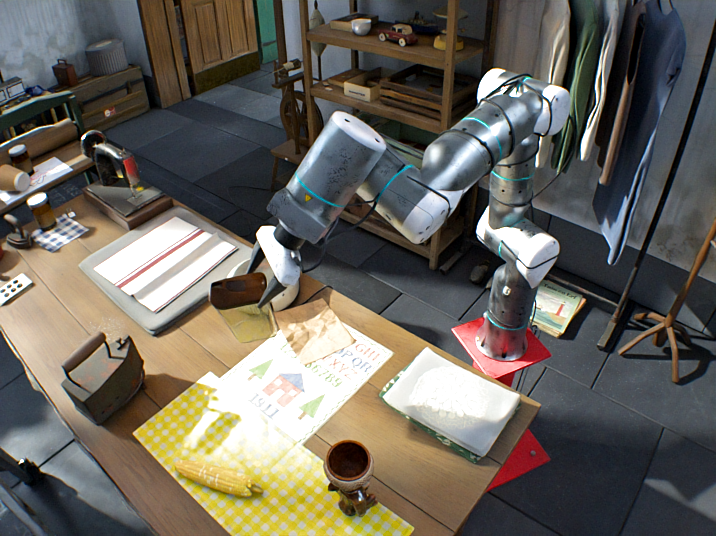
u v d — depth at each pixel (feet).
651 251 7.240
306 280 4.764
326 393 3.779
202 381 3.873
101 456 3.339
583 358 7.053
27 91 12.178
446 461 3.316
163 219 5.525
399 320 7.761
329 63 9.530
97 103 13.089
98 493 5.564
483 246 8.441
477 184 8.619
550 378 6.811
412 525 2.978
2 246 5.337
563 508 5.356
